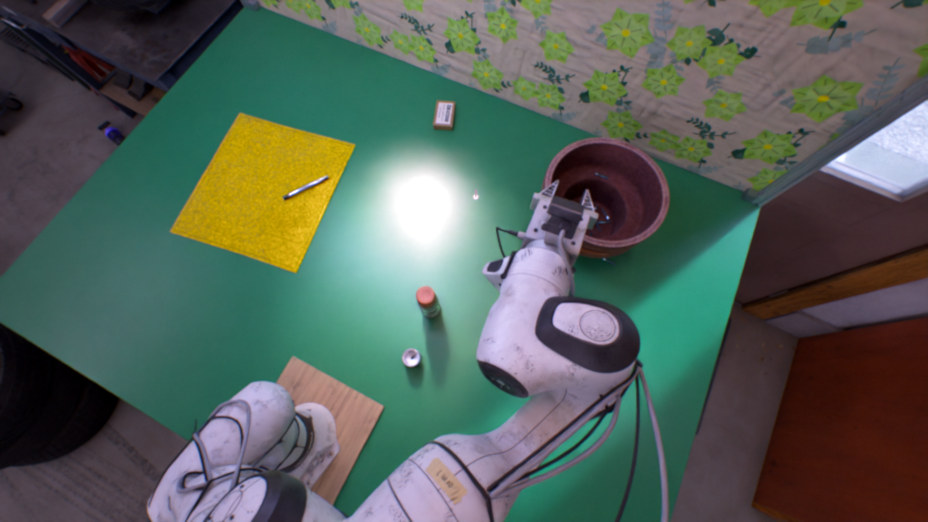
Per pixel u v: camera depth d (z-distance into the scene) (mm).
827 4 691
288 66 1347
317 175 1200
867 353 1496
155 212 1176
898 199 1074
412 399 988
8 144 2346
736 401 1795
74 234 1158
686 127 1051
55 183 2251
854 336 1588
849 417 1438
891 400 1326
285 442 699
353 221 1152
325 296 1080
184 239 1145
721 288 1063
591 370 407
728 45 824
